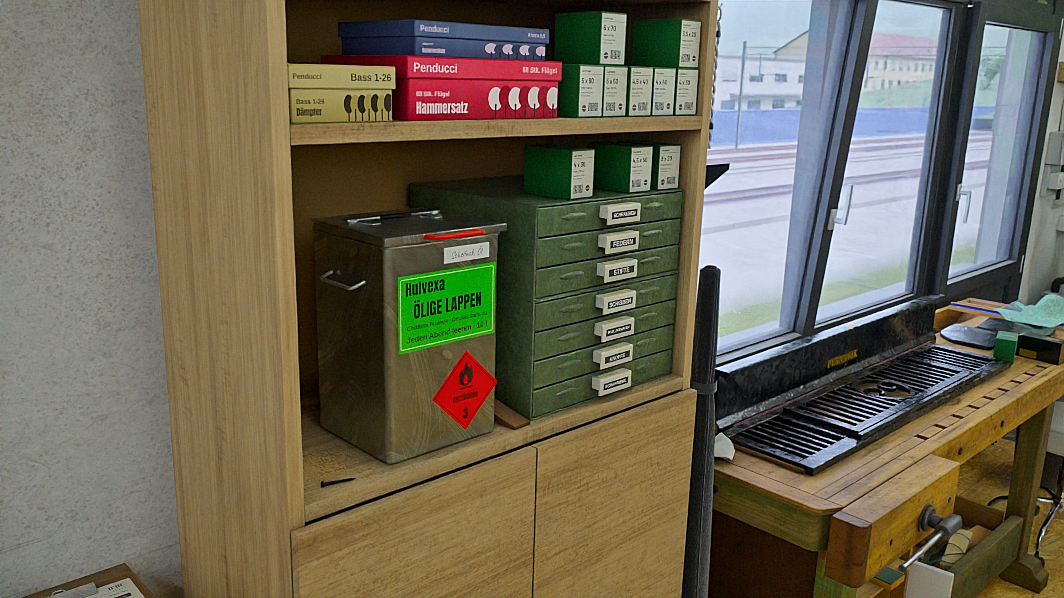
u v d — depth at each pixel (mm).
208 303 1311
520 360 1555
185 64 1245
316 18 1532
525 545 1547
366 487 1306
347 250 1361
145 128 1466
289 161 1119
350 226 1361
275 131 1098
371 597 1328
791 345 2559
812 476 2140
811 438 2321
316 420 1540
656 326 1759
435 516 1386
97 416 1505
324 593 1266
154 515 1610
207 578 1482
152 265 1518
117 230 1467
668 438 1784
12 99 1327
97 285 1463
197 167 1267
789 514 2031
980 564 2974
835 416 2433
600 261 1605
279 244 1132
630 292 1649
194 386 1398
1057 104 4481
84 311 1457
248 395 1258
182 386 1434
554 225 1505
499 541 1499
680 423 1803
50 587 1508
